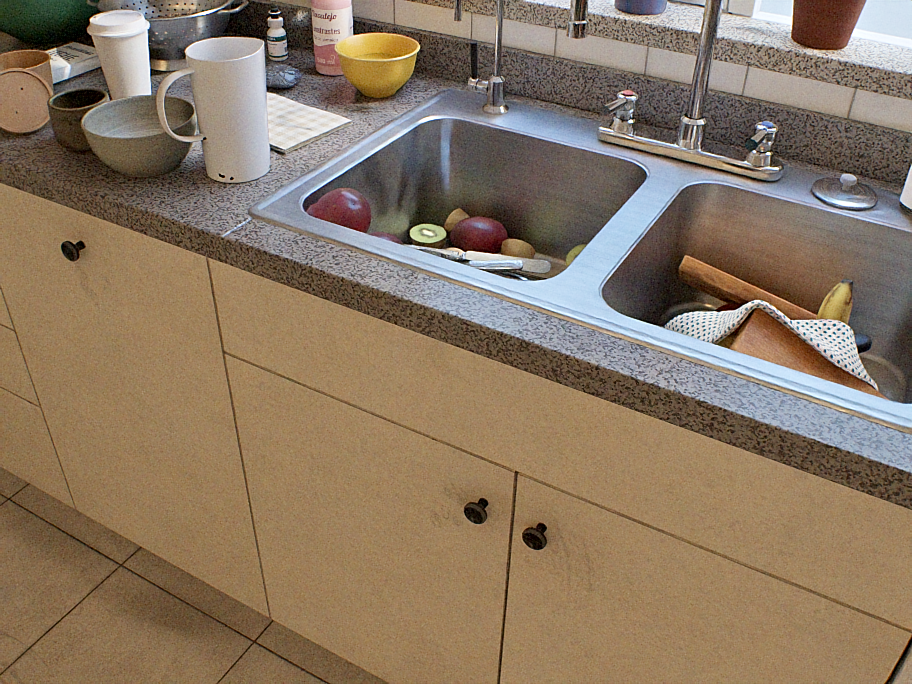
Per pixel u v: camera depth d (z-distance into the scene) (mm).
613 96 1361
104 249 1237
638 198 1154
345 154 1240
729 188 1201
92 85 1449
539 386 955
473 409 1026
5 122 1266
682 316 1103
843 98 1209
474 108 1388
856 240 1147
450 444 1083
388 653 1424
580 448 972
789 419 813
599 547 1040
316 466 1248
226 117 1112
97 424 1524
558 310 940
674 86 1304
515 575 1149
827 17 1176
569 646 1170
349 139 1290
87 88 1249
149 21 1401
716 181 1205
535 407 974
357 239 1054
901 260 1130
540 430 989
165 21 1408
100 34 1301
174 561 1654
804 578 907
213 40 1138
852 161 1230
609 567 1049
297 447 1248
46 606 1703
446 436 1074
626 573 1040
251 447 1309
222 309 1169
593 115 1382
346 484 1234
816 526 865
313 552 1376
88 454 1604
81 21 1577
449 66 1479
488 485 1082
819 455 795
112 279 1266
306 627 1521
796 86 1232
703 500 922
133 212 1122
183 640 1652
